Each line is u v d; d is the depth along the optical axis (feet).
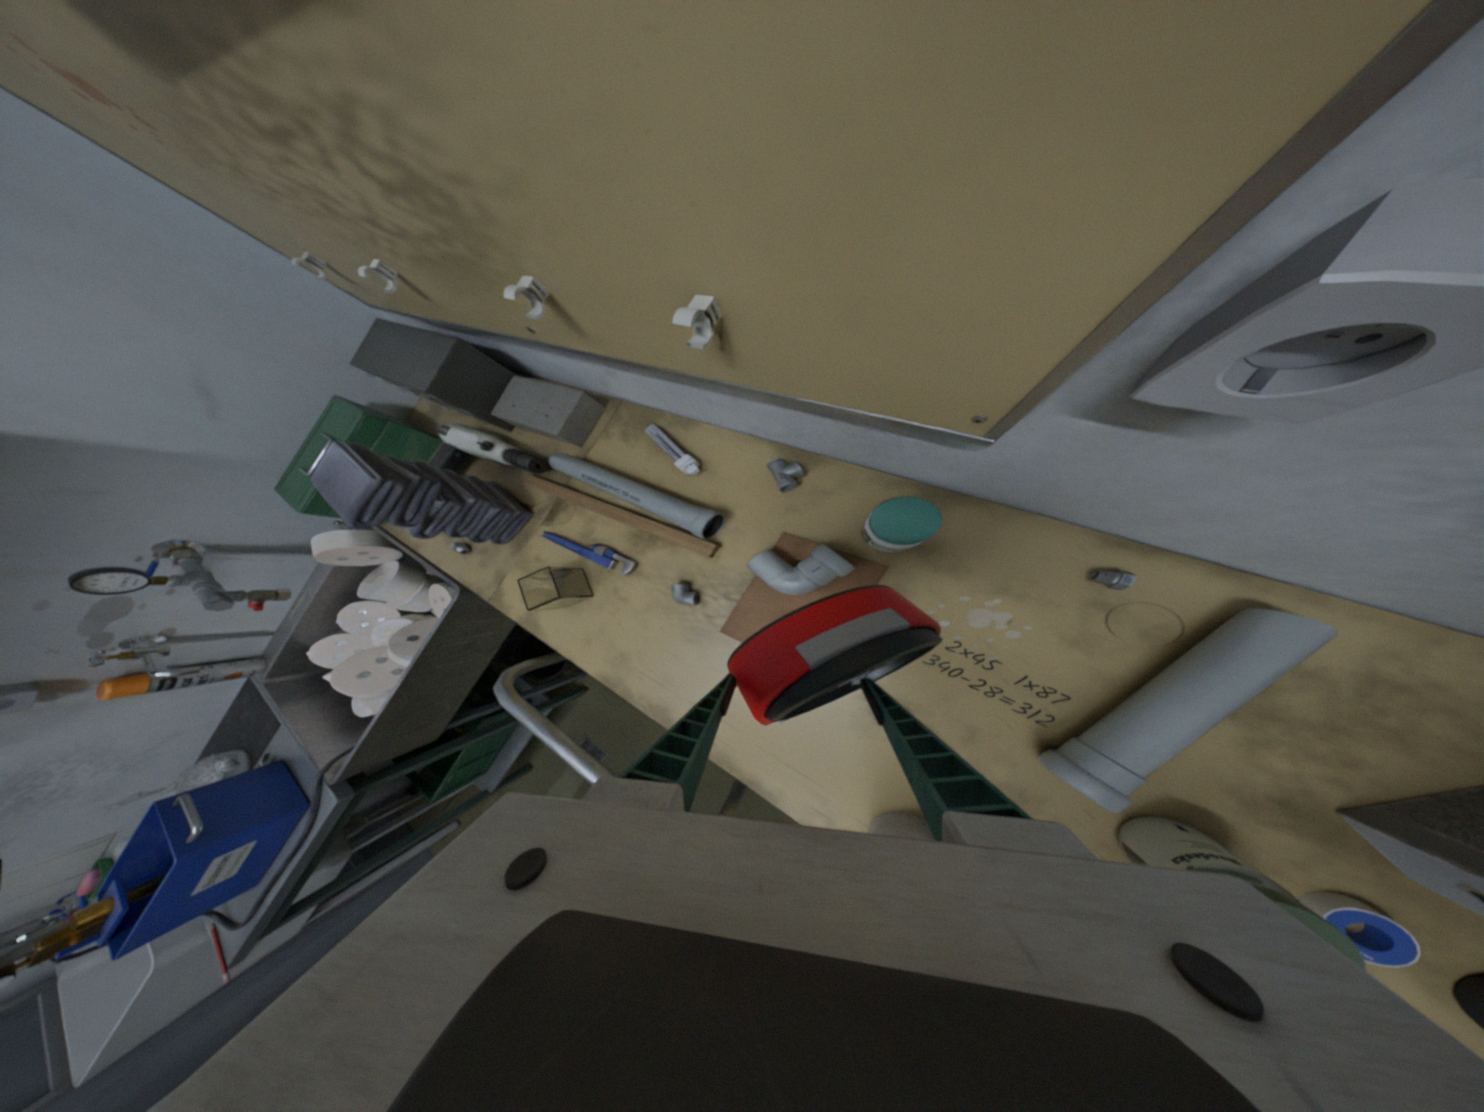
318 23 0.456
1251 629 0.949
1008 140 0.306
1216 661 0.955
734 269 0.579
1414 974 0.854
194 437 2.045
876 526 1.168
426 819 5.468
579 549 1.909
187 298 1.779
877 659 0.392
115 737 2.550
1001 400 0.626
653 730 4.414
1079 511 1.141
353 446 1.563
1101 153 0.292
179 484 2.103
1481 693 0.886
